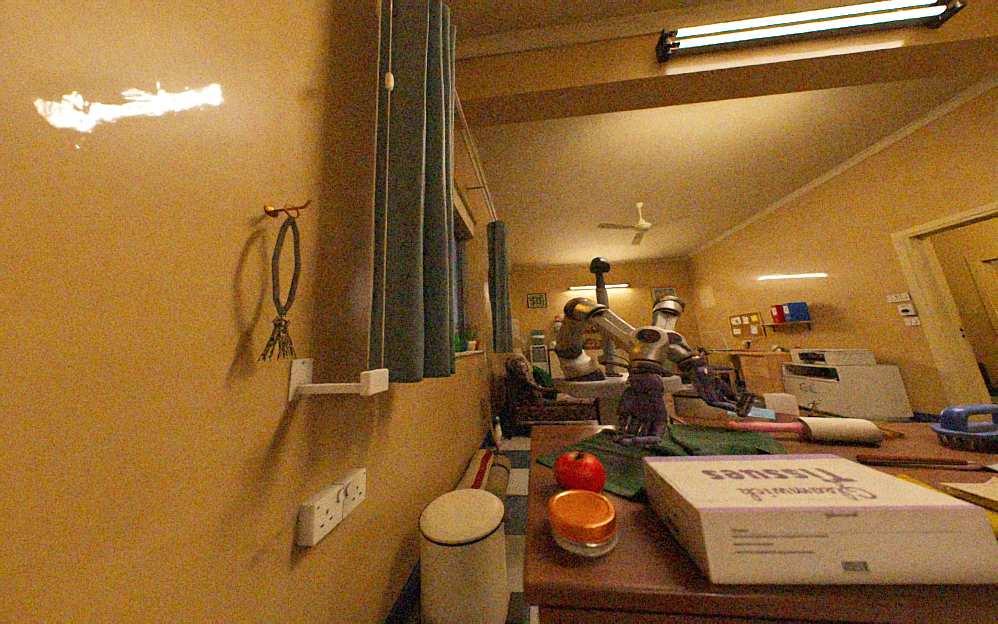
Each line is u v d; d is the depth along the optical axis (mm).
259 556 408
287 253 497
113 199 292
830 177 2815
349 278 661
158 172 330
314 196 572
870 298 2576
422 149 652
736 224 4019
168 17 351
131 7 318
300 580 471
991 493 317
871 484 266
